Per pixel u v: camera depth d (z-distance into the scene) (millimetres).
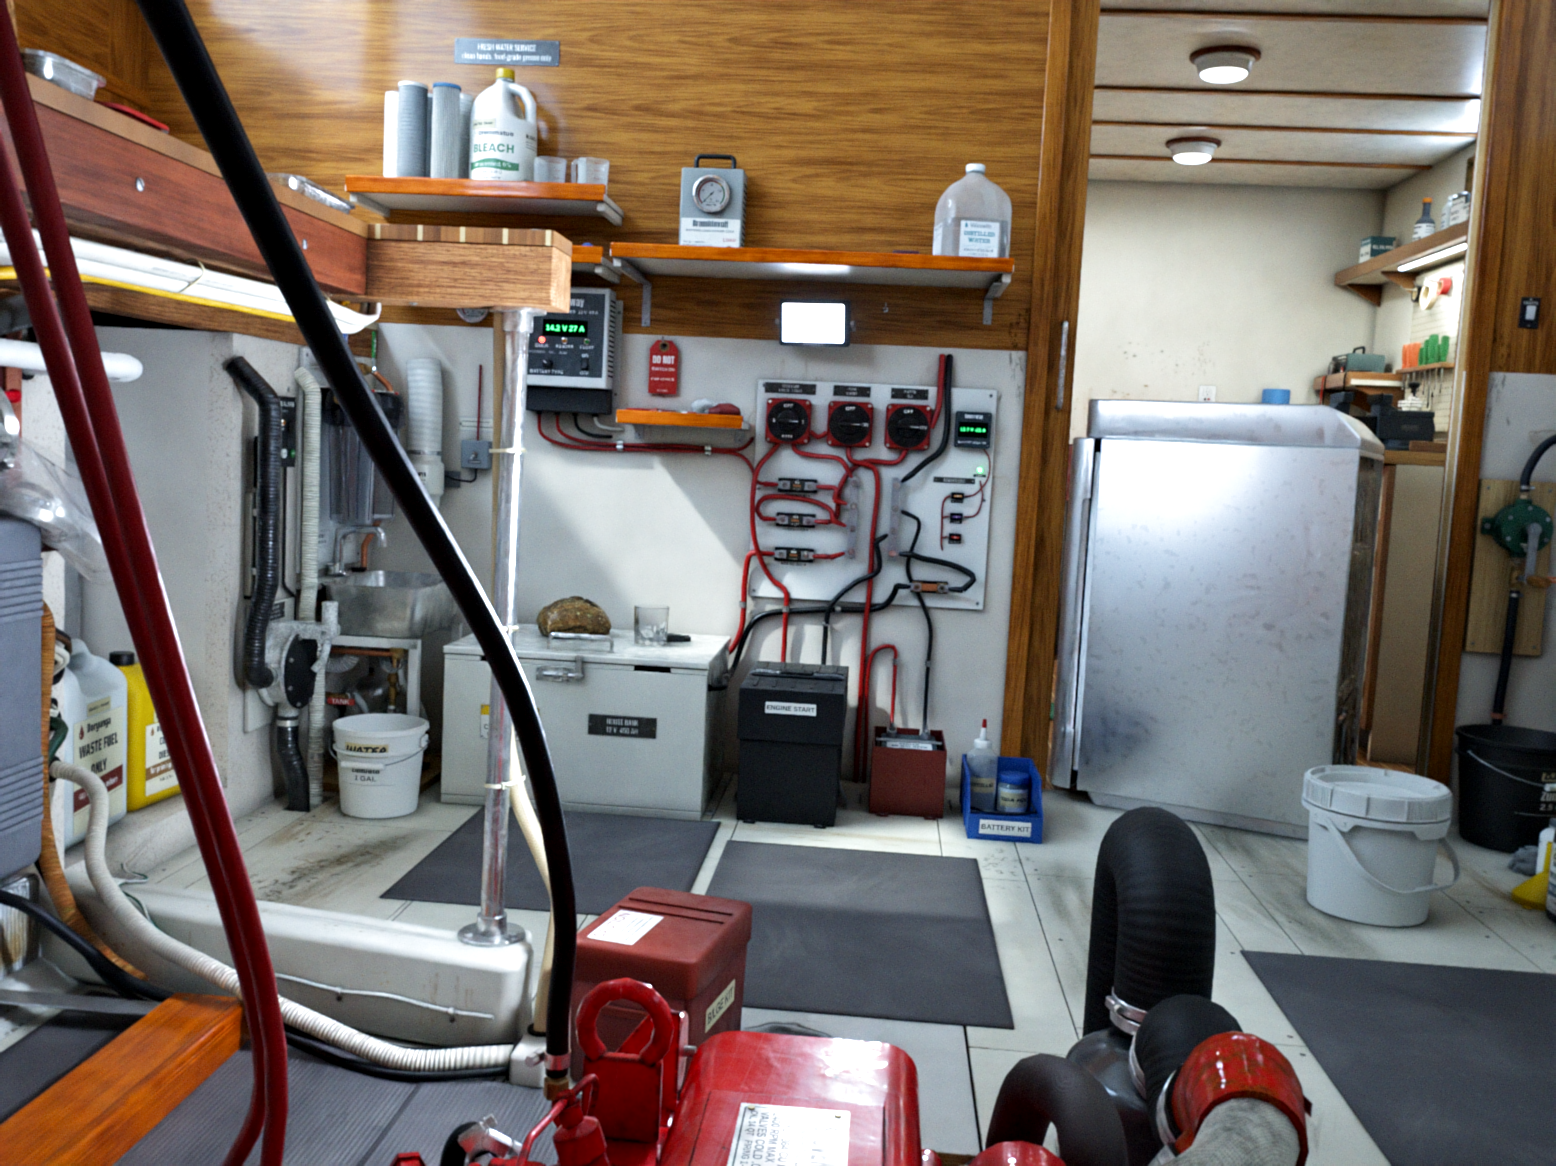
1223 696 3097
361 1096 1665
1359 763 3916
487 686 2975
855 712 3388
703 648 3126
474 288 1753
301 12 3348
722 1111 748
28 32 2923
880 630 3364
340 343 557
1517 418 3194
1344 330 5748
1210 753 3118
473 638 3101
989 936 2332
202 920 1894
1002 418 3293
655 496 3382
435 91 3162
